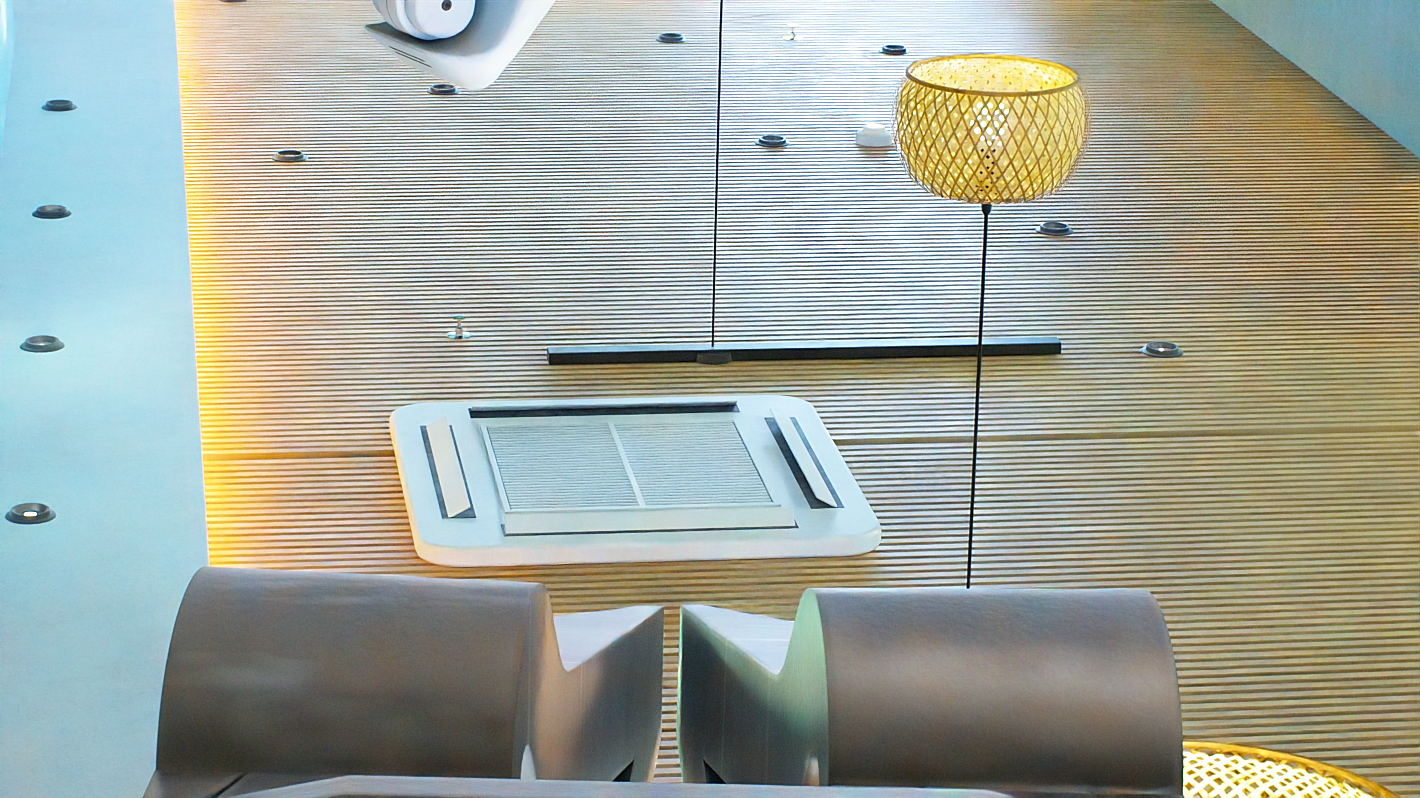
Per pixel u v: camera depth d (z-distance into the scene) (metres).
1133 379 8.726
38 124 10.553
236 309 9.096
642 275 9.468
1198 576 7.483
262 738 0.200
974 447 6.246
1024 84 6.198
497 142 10.762
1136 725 0.201
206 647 0.202
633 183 10.350
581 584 7.349
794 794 0.161
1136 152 10.836
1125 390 8.643
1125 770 0.200
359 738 0.200
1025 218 10.113
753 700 0.232
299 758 0.200
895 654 0.202
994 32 12.367
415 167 10.479
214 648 0.202
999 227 9.998
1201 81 11.756
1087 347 8.963
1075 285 9.477
